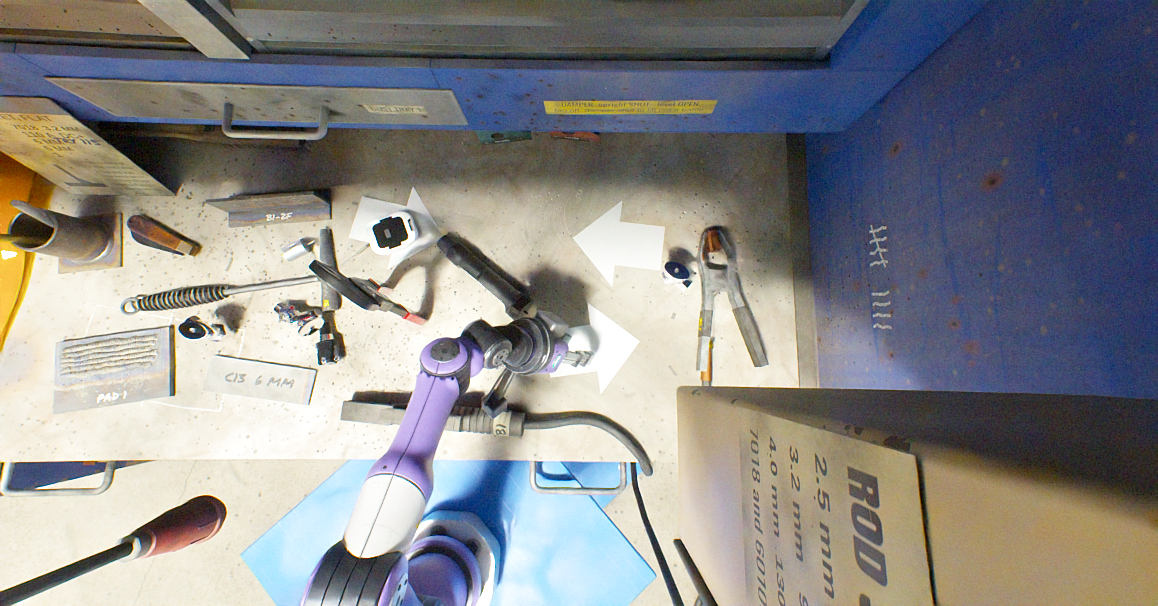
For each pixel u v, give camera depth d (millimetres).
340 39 558
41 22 557
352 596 395
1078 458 84
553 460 788
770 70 572
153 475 1663
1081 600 68
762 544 177
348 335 820
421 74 588
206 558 1623
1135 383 353
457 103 644
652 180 858
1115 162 367
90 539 1636
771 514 169
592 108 655
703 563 265
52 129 718
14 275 839
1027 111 436
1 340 823
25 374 815
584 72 577
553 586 799
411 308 827
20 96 667
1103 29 379
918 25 499
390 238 826
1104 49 378
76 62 590
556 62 575
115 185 833
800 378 793
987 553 82
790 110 658
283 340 820
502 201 854
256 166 866
